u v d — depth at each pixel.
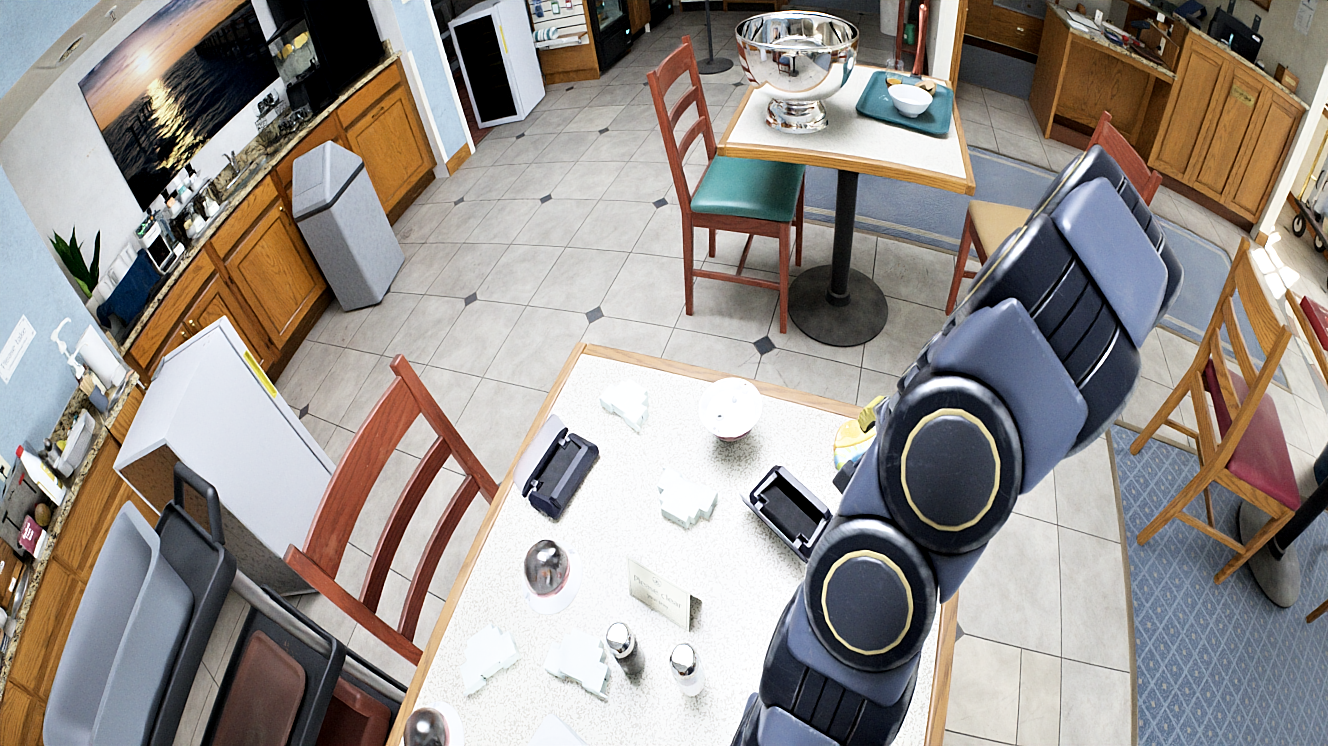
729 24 4.369
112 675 0.389
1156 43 2.185
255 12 1.707
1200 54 1.833
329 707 1.114
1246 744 0.964
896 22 3.896
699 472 0.779
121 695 0.410
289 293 2.225
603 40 3.625
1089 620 1.293
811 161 1.267
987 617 1.354
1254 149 1.949
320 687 0.858
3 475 0.610
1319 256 2.290
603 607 0.685
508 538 0.752
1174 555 1.337
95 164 1.047
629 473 0.790
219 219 1.647
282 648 0.930
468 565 0.733
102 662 0.495
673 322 2.076
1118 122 2.676
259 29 1.785
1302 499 1.311
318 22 1.905
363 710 1.075
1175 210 2.441
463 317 2.280
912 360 1.864
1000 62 3.710
